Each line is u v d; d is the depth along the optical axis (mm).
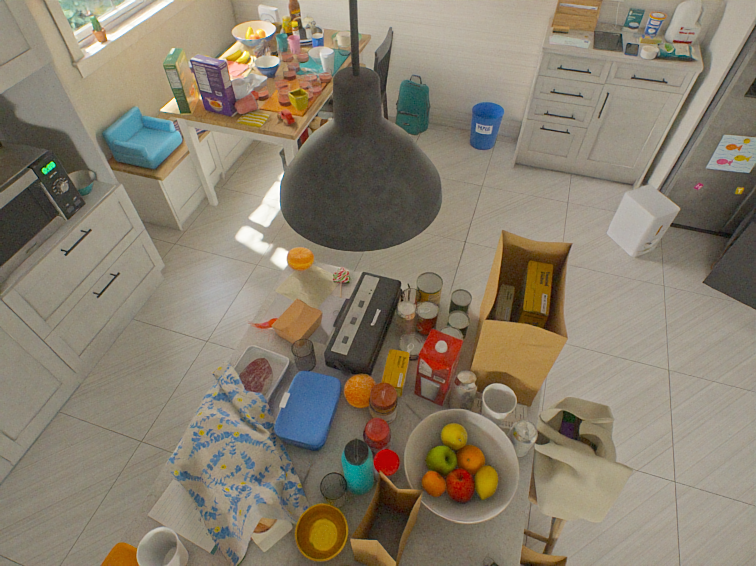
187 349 2608
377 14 3454
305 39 3228
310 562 1145
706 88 2674
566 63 2911
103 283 2370
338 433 1346
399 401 1405
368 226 659
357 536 1017
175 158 2950
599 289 2833
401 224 670
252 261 3011
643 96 2904
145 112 3169
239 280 2914
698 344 2585
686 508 2065
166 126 2946
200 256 3044
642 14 2873
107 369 2535
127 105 3011
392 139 660
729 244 2622
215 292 2857
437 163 3622
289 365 1486
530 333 1157
